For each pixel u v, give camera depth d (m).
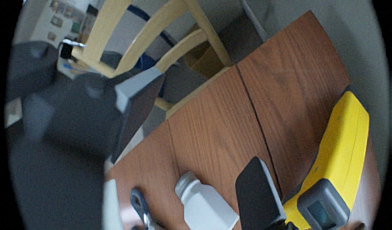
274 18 0.525
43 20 2.324
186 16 0.890
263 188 0.062
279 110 0.177
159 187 0.276
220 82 0.231
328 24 0.200
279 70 0.181
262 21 0.732
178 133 0.265
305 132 0.154
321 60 0.147
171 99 1.302
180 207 0.243
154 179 0.286
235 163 0.202
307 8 0.255
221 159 0.214
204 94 0.245
